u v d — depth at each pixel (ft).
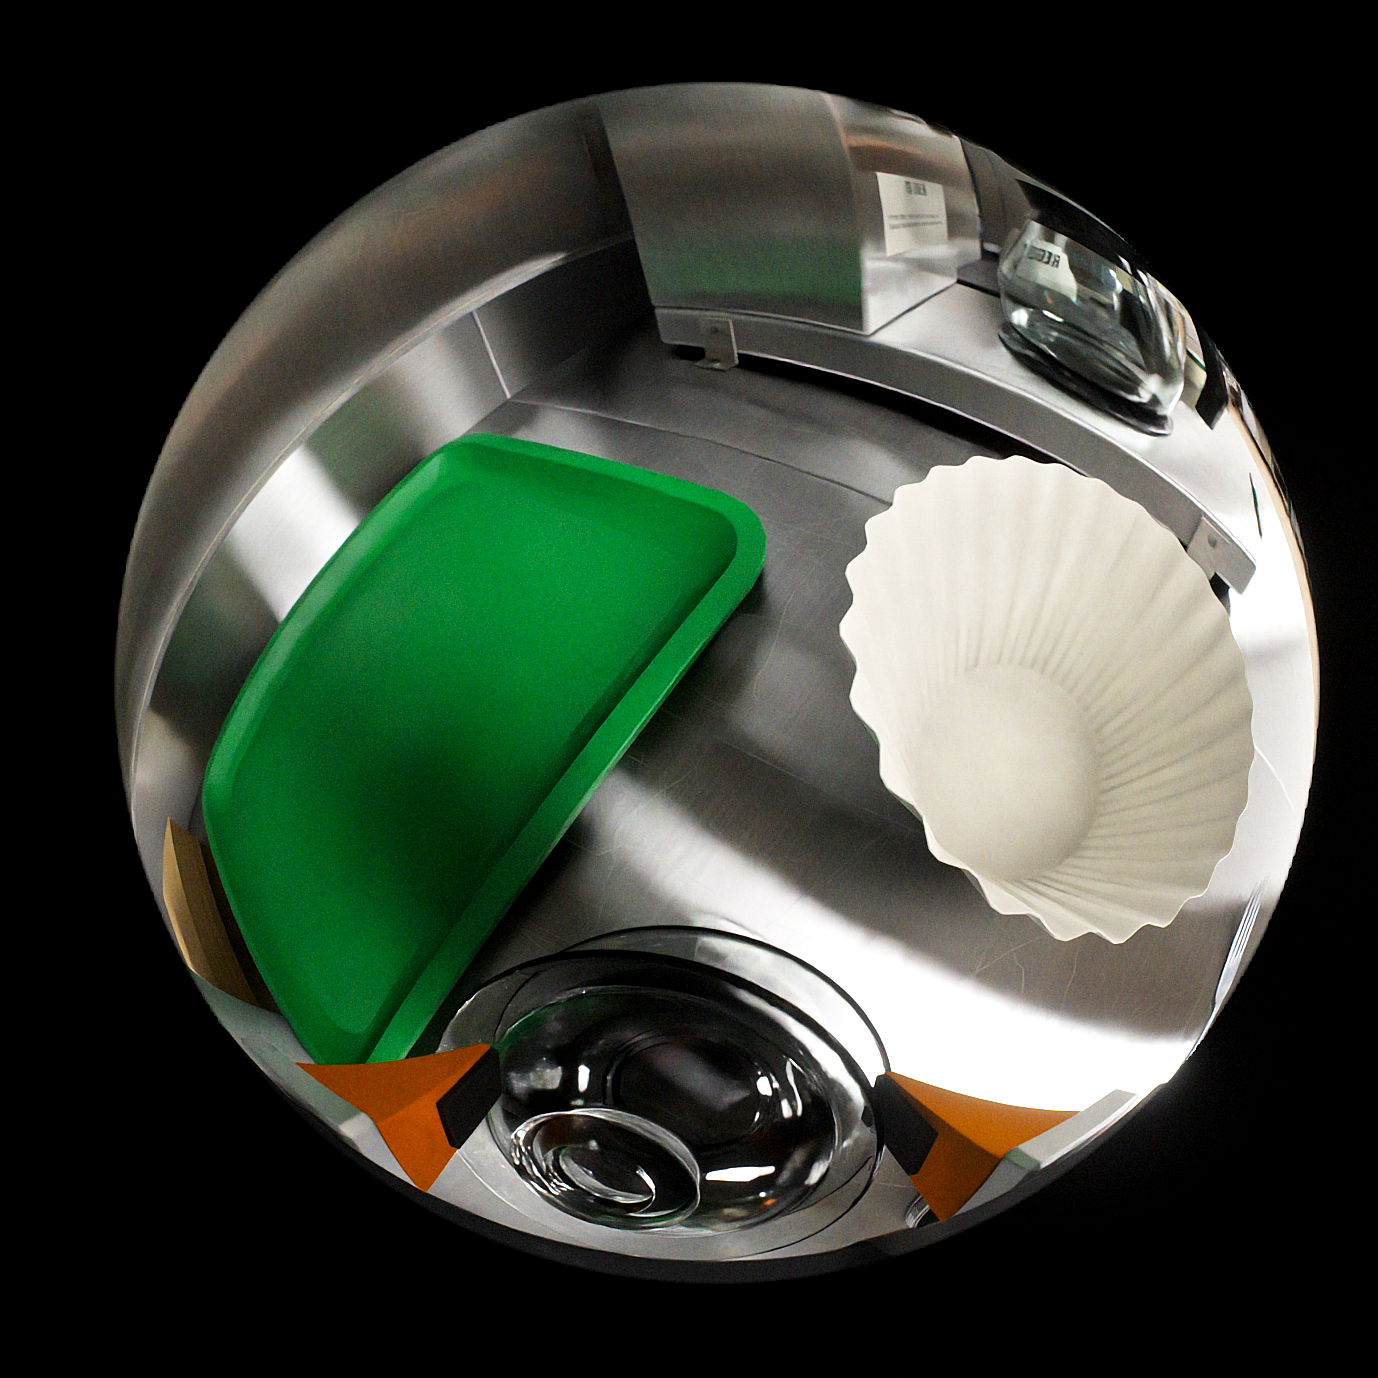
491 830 0.609
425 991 0.454
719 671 0.686
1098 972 0.406
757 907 0.537
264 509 0.740
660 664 0.624
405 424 0.983
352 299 0.669
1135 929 0.225
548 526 0.864
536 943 0.541
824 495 0.820
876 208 0.588
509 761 0.653
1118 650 0.498
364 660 0.792
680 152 0.553
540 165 0.724
